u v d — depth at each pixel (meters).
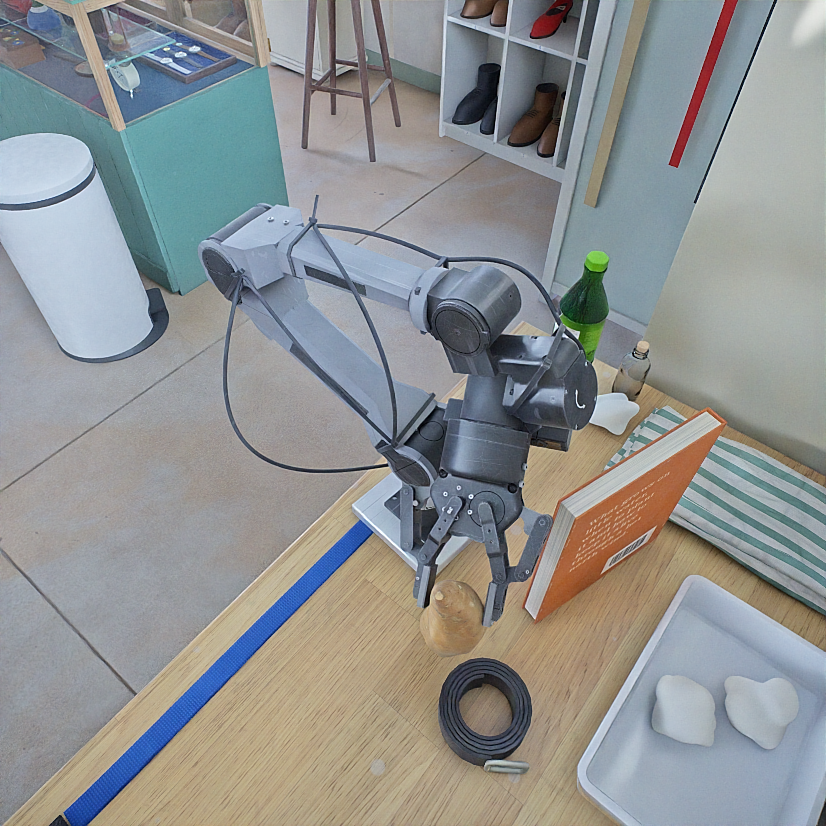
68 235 1.754
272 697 0.688
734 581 0.776
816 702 0.687
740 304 0.836
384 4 3.161
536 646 0.724
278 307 0.688
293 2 3.076
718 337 0.885
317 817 0.621
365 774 0.643
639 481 0.593
